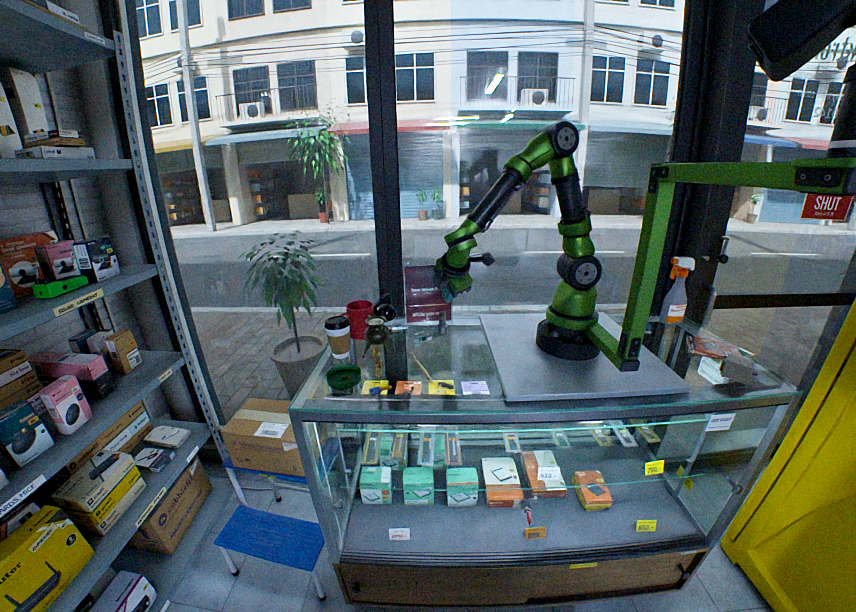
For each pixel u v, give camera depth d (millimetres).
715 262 1094
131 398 869
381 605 961
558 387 686
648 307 573
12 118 716
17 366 708
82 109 1017
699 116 994
